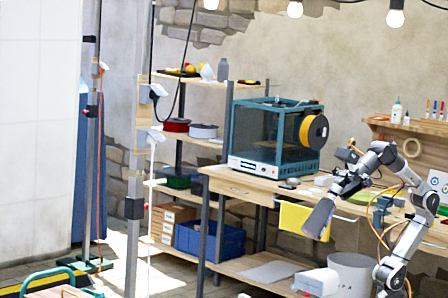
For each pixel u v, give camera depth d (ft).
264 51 18.297
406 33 16.012
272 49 18.155
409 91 16.069
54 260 18.591
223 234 18.706
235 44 18.822
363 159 9.066
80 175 19.130
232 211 19.323
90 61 17.471
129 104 21.255
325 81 17.346
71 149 17.505
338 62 17.093
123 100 21.383
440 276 16.037
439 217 13.919
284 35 17.913
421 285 16.313
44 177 17.144
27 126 16.672
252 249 18.995
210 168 16.383
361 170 8.992
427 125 15.017
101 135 19.381
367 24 16.568
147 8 10.062
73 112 17.376
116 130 21.657
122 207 21.776
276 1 17.970
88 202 17.962
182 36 19.857
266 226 17.976
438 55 15.617
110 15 21.423
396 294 9.492
